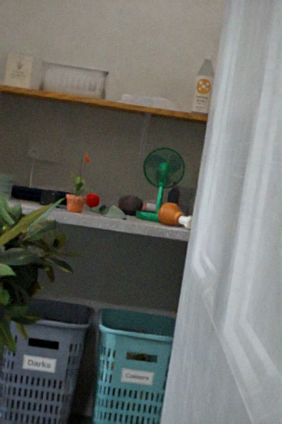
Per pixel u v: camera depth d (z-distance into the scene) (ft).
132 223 9.751
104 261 11.821
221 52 3.533
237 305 2.012
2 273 4.576
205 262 3.153
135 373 10.154
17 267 4.842
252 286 1.947
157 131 11.703
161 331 11.475
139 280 11.853
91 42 11.590
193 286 3.137
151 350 10.126
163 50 11.622
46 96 10.755
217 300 2.232
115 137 11.695
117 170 11.730
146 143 11.712
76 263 11.814
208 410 2.051
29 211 9.711
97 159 11.712
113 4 11.559
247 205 2.008
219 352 2.005
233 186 2.263
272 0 2.016
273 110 1.956
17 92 10.744
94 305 11.864
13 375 10.115
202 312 2.608
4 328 4.904
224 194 2.956
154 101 10.980
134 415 10.229
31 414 10.179
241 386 1.596
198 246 3.414
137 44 11.607
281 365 1.460
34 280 5.229
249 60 2.793
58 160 11.584
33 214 4.535
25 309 4.997
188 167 11.751
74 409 11.969
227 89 3.339
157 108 10.800
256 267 1.929
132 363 10.137
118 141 11.701
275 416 1.332
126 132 11.694
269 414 1.356
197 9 11.592
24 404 10.405
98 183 11.737
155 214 10.351
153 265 11.842
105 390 10.175
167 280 11.863
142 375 10.162
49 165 11.702
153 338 10.078
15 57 10.862
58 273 11.818
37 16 11.546
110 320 11.427
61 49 11.587
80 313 11.392
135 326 11.457
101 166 11.721
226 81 3.360
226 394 1.768
